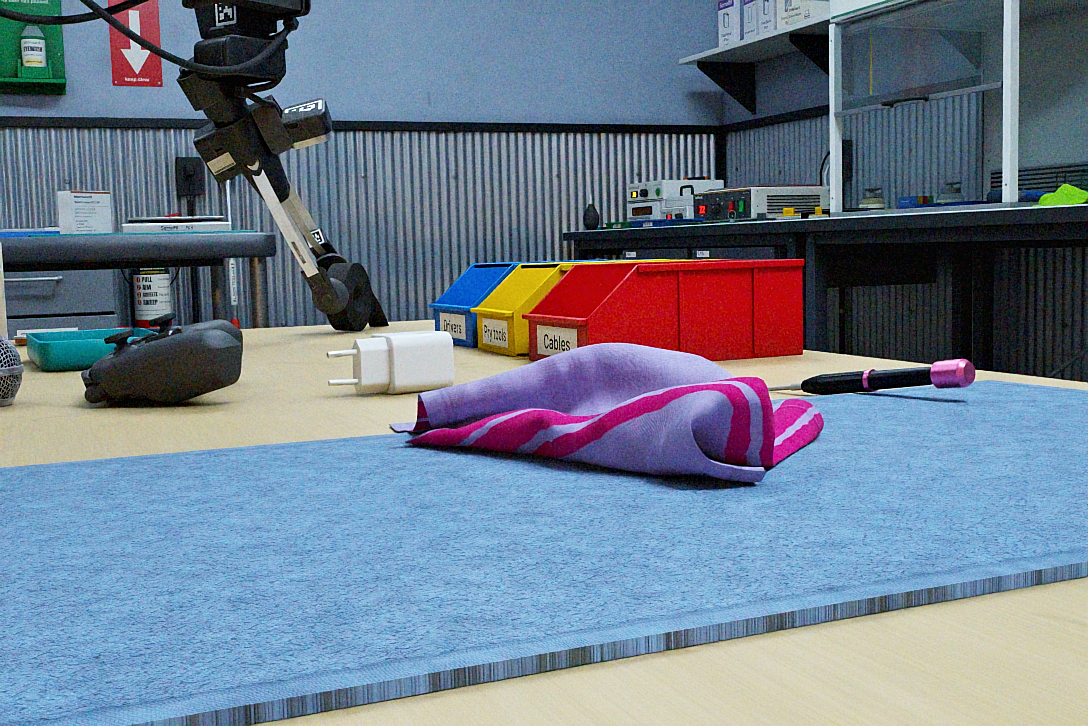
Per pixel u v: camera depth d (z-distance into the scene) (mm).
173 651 276
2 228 3779
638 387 562
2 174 3771
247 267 4066
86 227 1954
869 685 255
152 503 442
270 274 4092
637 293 925
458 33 4294
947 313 3584
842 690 253
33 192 3804
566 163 4458
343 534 386
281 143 1293
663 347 938
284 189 1324
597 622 289
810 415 548
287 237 1319
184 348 748
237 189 4031
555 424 490
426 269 4298
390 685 254
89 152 3857
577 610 299
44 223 3824
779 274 978
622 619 291
